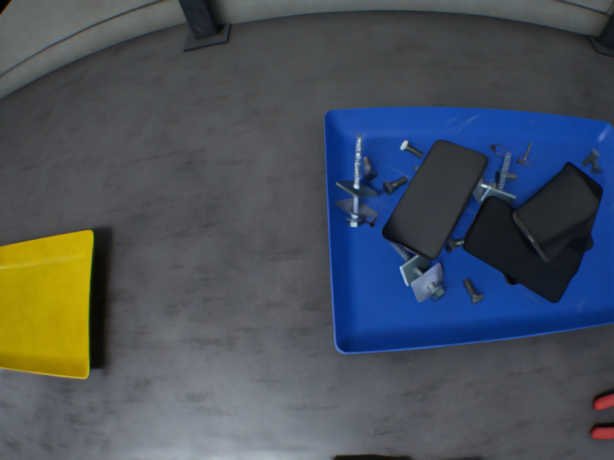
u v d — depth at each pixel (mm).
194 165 503
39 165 512
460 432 431
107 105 533
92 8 447
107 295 464
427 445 428
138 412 432
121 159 508
